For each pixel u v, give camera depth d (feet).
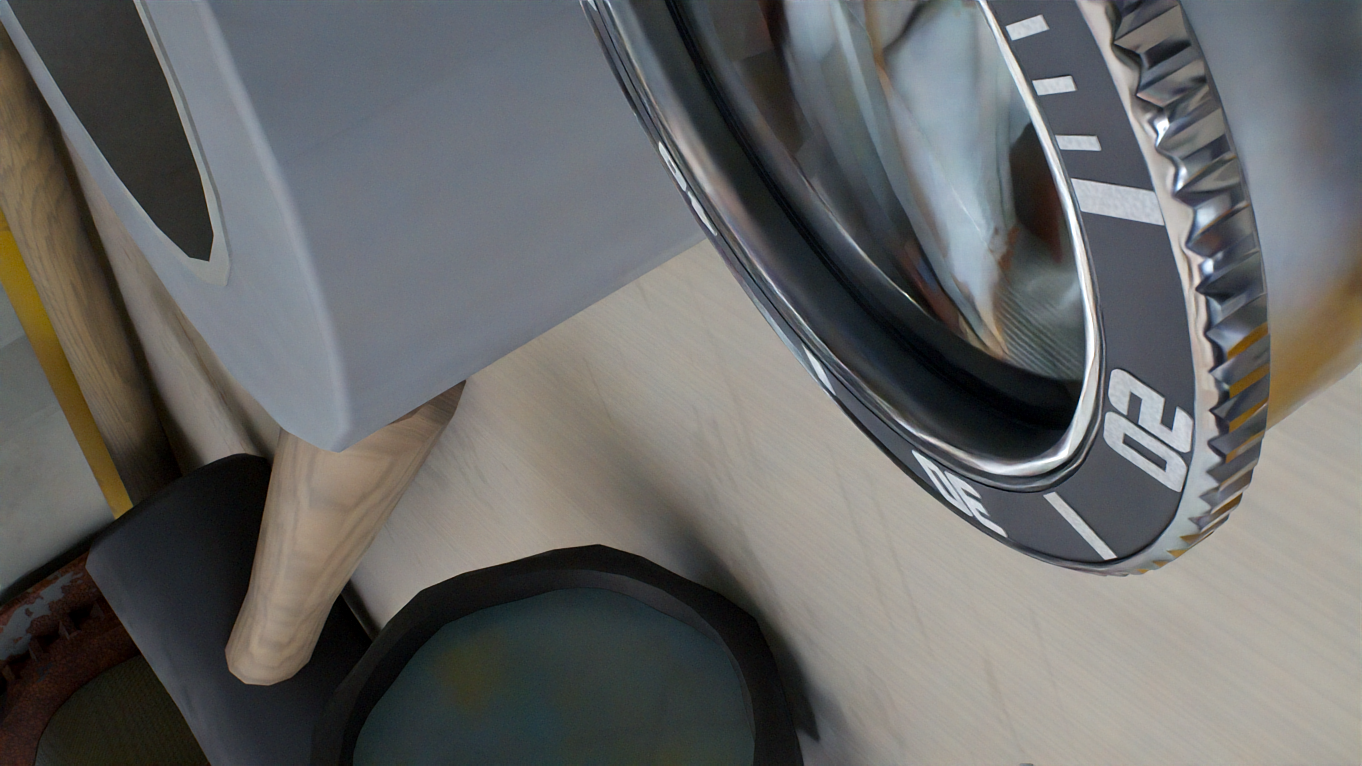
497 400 1.199
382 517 1.442
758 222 0.313
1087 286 0.232
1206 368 0.224
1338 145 0.227
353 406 0.560
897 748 0.911
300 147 0.477
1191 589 0.605
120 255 2.414
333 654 2.088
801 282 0.310
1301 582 0.549
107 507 4.310
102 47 0.718
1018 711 0.769
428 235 0.518
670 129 0.313
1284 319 0.235
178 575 2.069
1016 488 0.274
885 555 0.803
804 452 0.820
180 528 2.073
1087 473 0.255
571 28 0.502
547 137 0.519
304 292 0.514
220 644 2.065
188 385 2.481
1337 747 0.577
